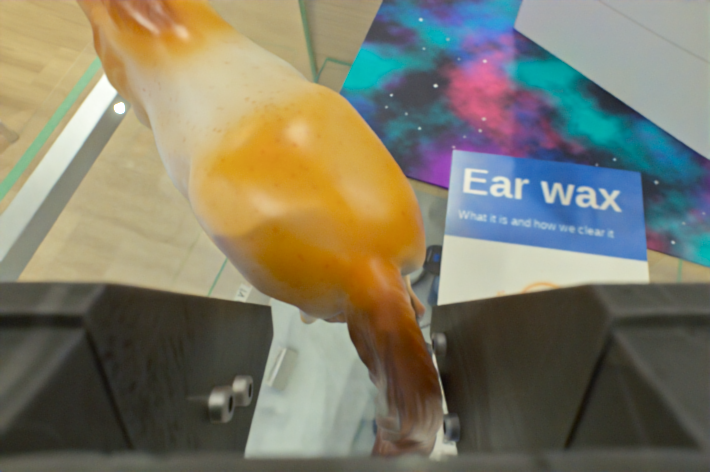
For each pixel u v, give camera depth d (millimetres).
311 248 99
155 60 119
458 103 255
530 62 265
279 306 752
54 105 1459
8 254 243
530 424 59
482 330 81
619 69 240
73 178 269
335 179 100
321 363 716
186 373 64
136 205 1310
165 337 57
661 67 222
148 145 1388
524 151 242
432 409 113
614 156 240
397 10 284
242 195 98
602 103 253
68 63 1526
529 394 60
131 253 1254
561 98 255
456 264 218
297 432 678
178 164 116
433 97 257
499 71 263
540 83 259
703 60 207
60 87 1487
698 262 216
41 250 1264
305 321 203
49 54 1544
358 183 102
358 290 100
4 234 246
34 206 252
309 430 679
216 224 101
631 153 240
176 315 61
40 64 1527
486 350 79
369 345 108
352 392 698
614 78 246
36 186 257
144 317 51
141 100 131
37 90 1485
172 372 59
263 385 705
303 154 99
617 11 220
